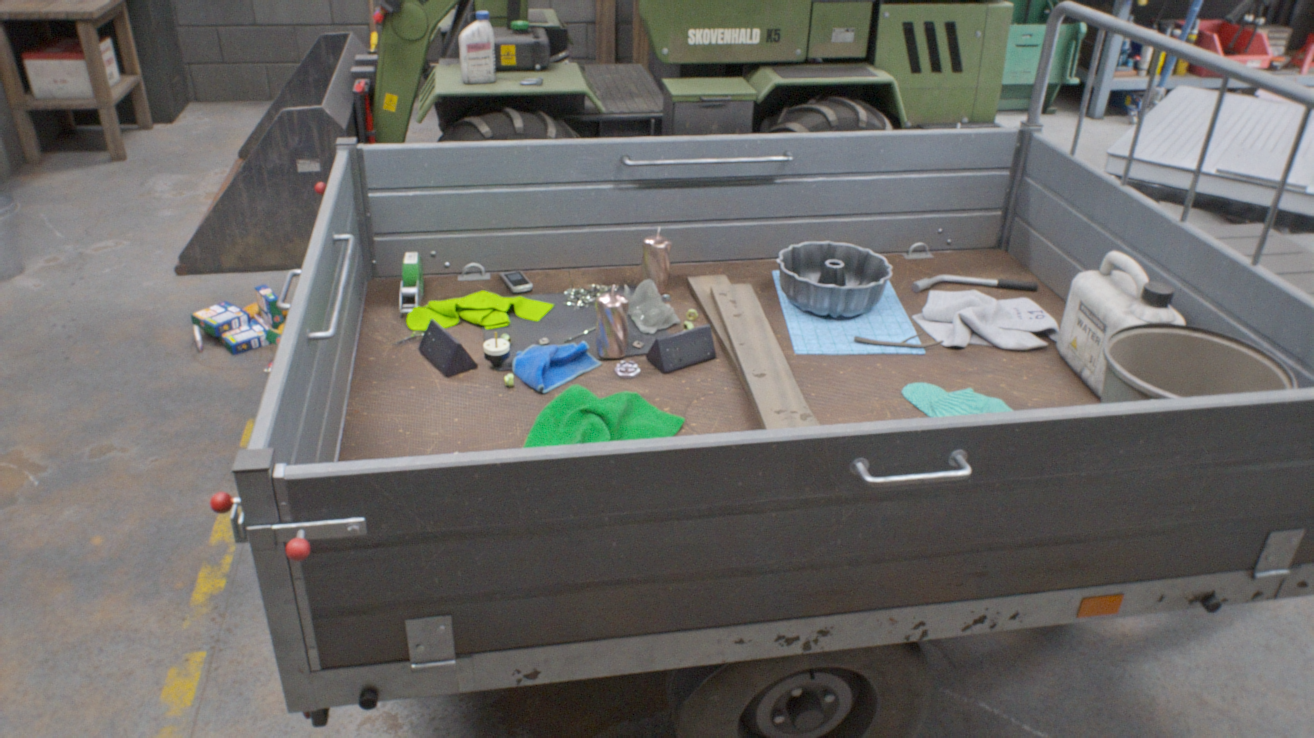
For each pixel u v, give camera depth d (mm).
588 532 1319
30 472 2626
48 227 4024
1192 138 2776
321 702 1387
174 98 5266
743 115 3653
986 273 2541
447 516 1267
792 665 1611
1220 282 1899
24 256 3780
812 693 1731
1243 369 1741
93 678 2038
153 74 5105
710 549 1371
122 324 3338
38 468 2642
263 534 1211
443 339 2049
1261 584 1609
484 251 2438
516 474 1253
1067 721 2009
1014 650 2173
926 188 2559
